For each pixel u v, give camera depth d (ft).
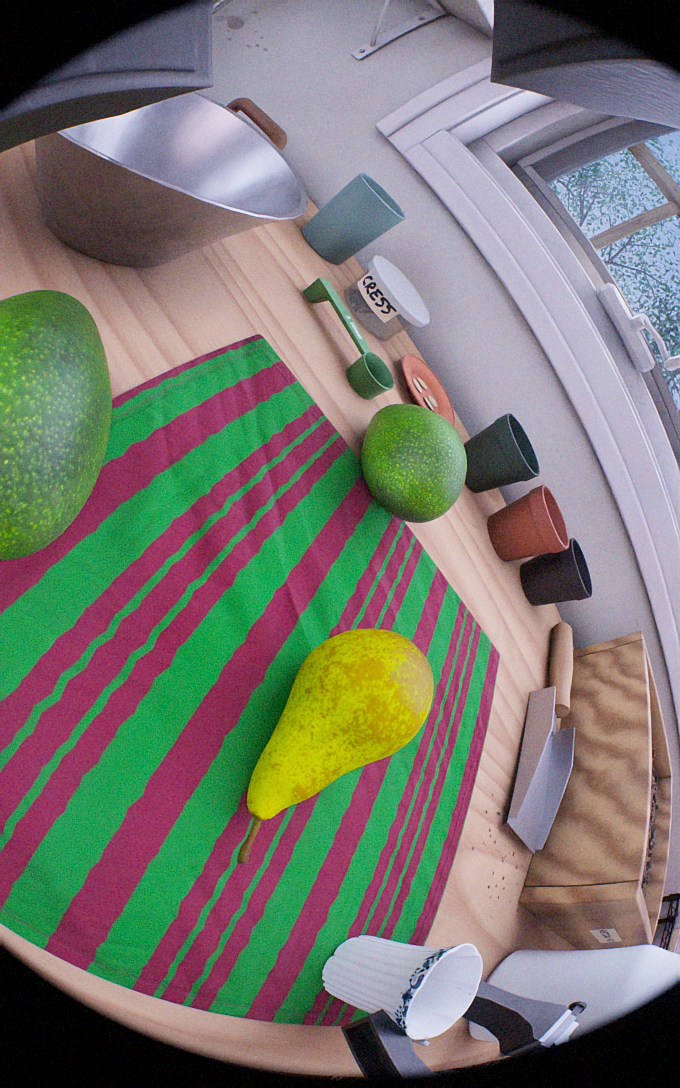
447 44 0.849
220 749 0.475
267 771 0.454
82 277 0.522
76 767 0.331
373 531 0.896
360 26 0.878
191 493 0.587
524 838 0.887
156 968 0.244
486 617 1.181
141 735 0.407
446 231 1.368
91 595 0.425
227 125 0.639
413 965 0.343
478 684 1.015
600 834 0.870
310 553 0.731
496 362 1.543
